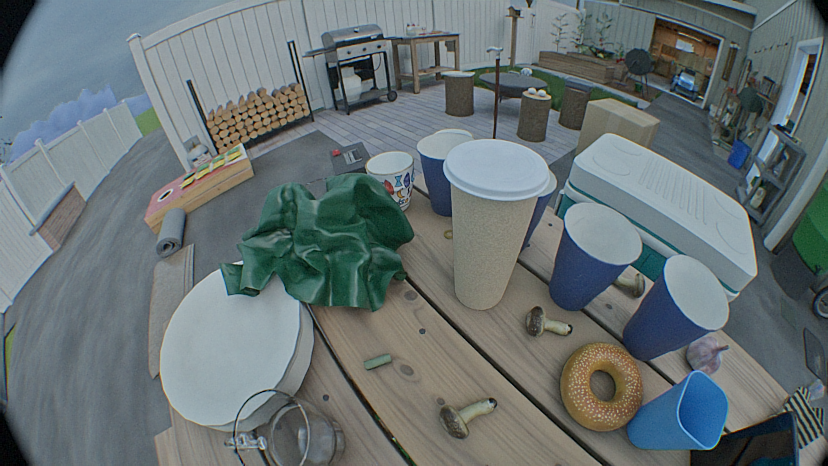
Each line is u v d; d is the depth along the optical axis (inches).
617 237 10.51
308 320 11.44
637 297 11.58
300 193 11.37
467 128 97.66
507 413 9.13
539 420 8.72
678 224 13.54
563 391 8.75
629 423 7.47
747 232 11.81
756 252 43.25
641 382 7.87
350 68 110.28
